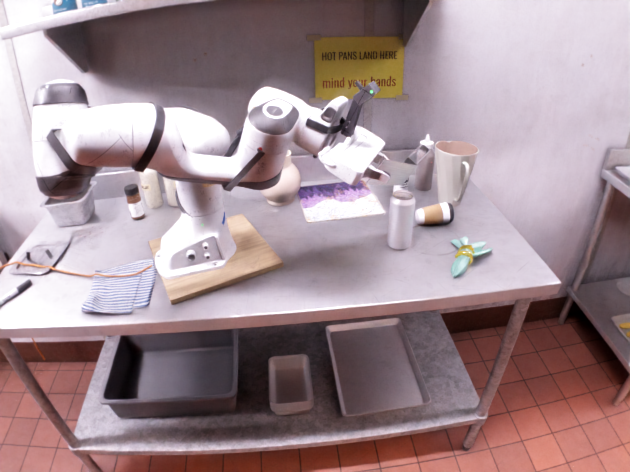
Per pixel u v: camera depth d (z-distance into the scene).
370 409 1.456
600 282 2.004
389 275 1.060
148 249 1.183
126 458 1.518
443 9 1.250
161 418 1.423
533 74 1.395
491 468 1.461
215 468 1.506
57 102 0.625
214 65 1.283
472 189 1.458
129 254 1.164
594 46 1.341
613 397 1.664
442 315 2.009
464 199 1.395
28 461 1.449
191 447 1.328
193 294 0.996
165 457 1.536
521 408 1.682
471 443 1.495
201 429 1.390
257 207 1.375
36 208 1.470
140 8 0.919
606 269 1.993
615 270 2.008
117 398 1.456
